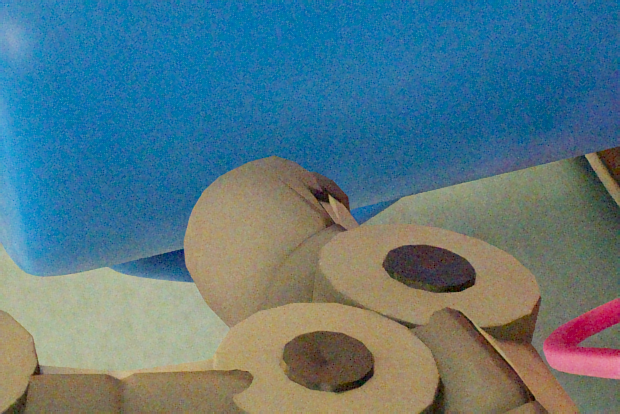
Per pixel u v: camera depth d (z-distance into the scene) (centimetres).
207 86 12.5
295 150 13.5
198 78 12.4
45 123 12.0
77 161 12.4
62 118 12.1
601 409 43.9
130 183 12.9
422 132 14.2
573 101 15.0
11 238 14.4
